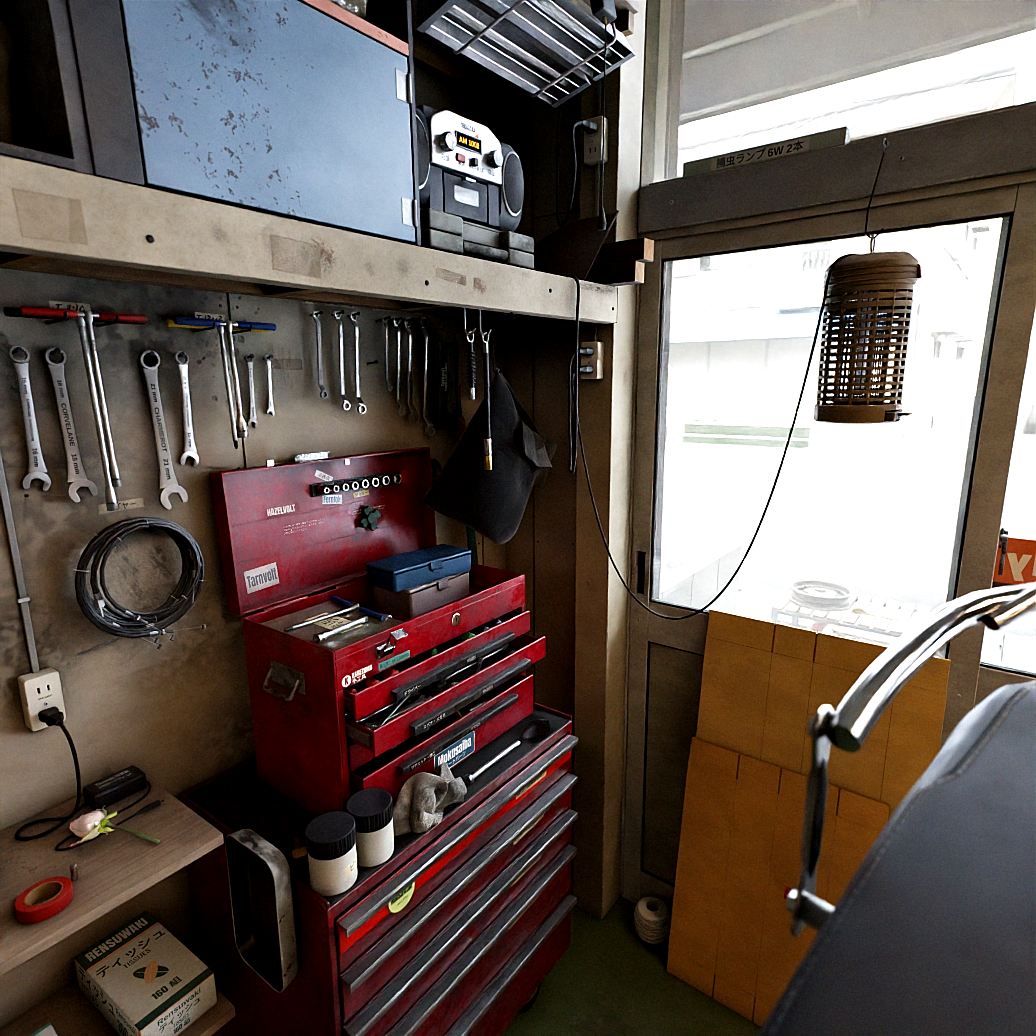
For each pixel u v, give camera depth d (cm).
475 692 125.0
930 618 48.0
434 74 154.0
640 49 146.8
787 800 152.5
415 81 150.7
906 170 122.4
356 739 110.5
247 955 110.6
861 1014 26.9
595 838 183.3
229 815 119.4
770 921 155.4
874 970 28.3
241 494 125.9
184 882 129.5
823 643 147.0
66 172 63.6
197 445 120.6
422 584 141.5
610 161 146.1
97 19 64.6
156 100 69.4
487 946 129.5
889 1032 25.9
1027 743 39.2
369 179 91.6
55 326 101.4
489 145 116.7
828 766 147.9
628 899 194.2
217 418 122.9
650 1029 156.7
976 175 116.6
